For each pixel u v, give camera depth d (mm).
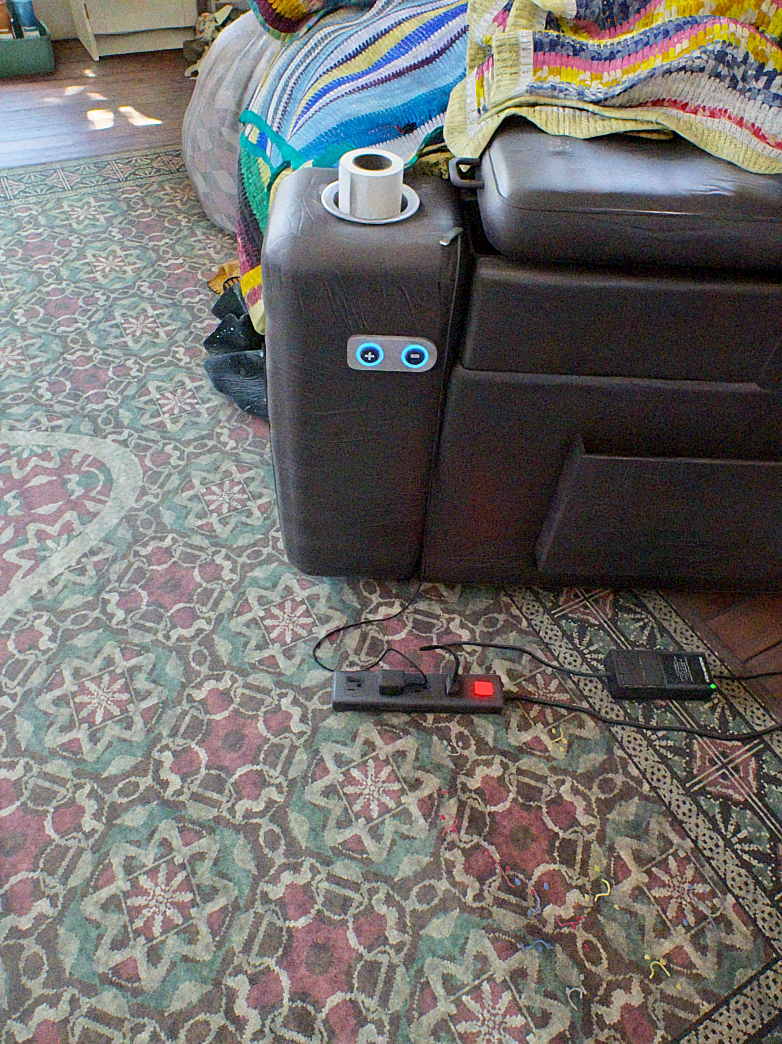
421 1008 789
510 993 803
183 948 815
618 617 1149
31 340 1548
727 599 1191
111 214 1935
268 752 972
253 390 1412
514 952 829
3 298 1647
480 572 1096
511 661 1085
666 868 899
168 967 802
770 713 1050
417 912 852
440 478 939
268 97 1057
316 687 1040
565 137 728
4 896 840
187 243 1854
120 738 974
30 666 1037
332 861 884
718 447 887
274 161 1081
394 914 849
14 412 1394
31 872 859
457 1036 774
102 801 917
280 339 779
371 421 854
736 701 1060
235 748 973
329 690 1038
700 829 933
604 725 1023
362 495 957
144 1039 759
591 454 847
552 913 859
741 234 680
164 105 2479
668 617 1154
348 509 978
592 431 868
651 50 744
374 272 709
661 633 1132
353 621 1118
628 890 880
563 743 1002
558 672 1077
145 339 1571
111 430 1374
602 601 1168
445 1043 770
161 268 1767
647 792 962
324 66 937
